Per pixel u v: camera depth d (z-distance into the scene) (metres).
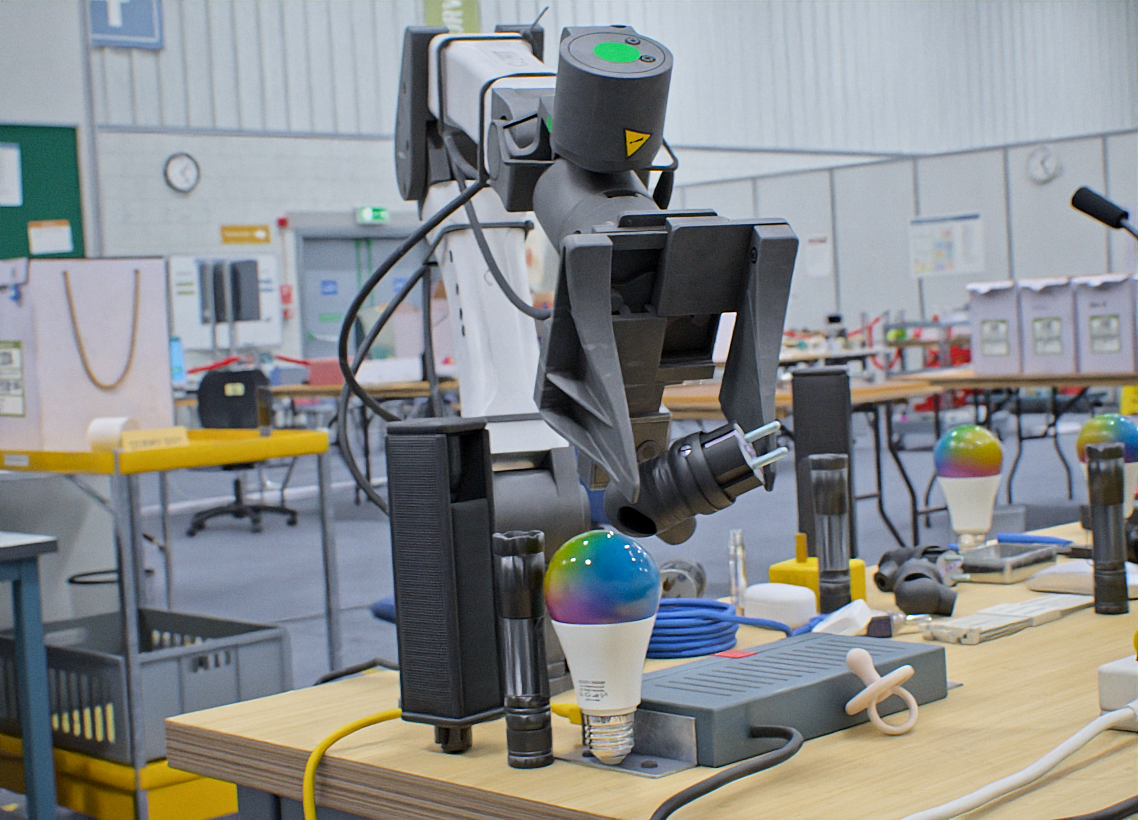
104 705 3.705
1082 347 8.068
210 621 4.110
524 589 0.982
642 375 0.912
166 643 6.208
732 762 0.974
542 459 1.196
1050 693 1.104
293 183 19.166
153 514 11.464
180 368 11.158
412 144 1.228
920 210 18.010
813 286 19.022
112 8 17.718
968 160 17.578
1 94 6.339
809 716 1.018
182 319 18.228
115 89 17.801
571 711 1.058
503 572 0.985
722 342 11.901
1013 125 28.407
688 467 0.850
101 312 3.989
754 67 24.249
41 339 3.882
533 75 1.080
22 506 6.381
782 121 24.631
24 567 3.491
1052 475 10.902
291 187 19.149
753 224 0.878
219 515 10.236
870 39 25.903
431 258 20.575
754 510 9.896
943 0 27.112
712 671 1.064
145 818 3.538
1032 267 17.161
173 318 18.152
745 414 0.893
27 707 3.502
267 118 18.957
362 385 10.388
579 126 0.918
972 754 0.967
